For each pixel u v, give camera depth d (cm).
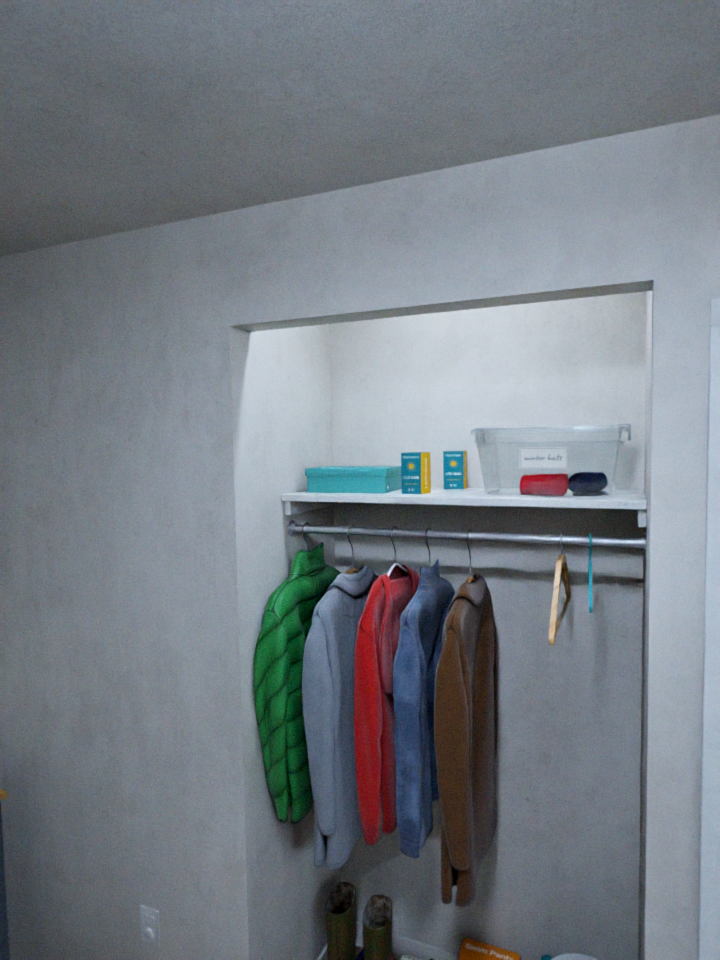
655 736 127.8
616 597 185.2
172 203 153.9
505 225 132.8
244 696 170.1
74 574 190.1
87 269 179.9
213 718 172.7
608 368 181.8
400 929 221.2
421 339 203.6
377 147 126.6
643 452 179.6
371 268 145.4
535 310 188.8
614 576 185.0
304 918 203.2
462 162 134.1
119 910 192.2
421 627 169.9
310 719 167.3
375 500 174.9
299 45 93.8
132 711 184.5
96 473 183.8
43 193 146.5
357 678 160.7
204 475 168.4
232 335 163.3
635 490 178.2
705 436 120.6
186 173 137.1
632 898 189.2
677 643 125.0
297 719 177.3
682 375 121.4
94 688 190.0
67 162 130.8
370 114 113.9
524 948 203.7
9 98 106.6
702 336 119.6
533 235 130.6
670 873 128.4
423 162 133.8
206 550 169.8
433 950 215.4
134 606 181.4
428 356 203.0
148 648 180.4
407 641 155.5
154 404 173.5
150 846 185.3
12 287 192.4
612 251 124.9
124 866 190.1
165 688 178.8
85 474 185.6
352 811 183.7
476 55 97.0
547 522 191.6
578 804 193.7
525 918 202.8
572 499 154.9
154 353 172.3
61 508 190.4
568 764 194.1
